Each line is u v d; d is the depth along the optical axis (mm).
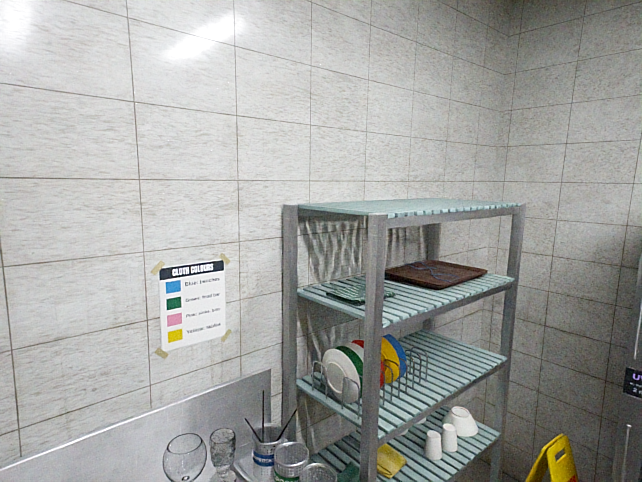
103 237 1067
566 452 1951
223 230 1292
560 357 2269
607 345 2101
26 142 939
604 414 2145
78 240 1031
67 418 1073
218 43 1202
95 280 1069
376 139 1710
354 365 1384
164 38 1102
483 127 2275
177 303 1221
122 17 1032
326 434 1751
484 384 2622
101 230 1062
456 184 2174
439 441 1675
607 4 1976
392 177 1813
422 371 1658
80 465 1088
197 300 1263
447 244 2197
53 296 1013
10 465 989
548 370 2323
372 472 1234
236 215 1316
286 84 1376
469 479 2513
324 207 1321
